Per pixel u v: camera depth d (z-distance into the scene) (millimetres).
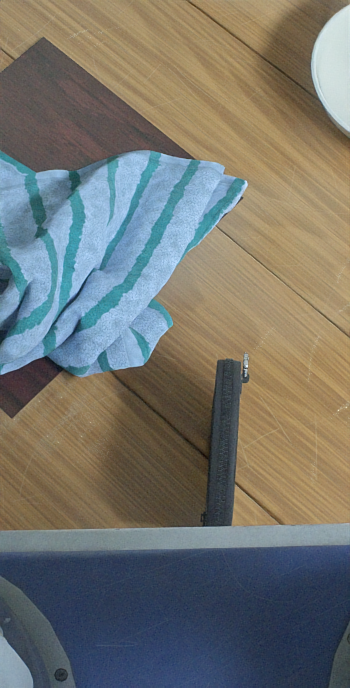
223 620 581
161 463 1051
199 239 1115
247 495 1042
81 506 1037
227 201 1119
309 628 580
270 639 578
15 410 1067
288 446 1057
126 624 581
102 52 1207
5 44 1211
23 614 581
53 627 580
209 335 1095
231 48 1208
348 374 1081
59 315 1058
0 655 398
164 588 587
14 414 1065
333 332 1096
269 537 637
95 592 586
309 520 1033
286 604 584
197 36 1214
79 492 1042
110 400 1072
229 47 1209
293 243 1128
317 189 1149
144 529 639
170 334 1095
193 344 1092
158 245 1093
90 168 1150
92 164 1152
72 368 1060
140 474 1048
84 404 1071
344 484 1044
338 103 1160
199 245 1128
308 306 1105
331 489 1043
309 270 1118
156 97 1187
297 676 572
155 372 1082
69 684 569
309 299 1108
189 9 1226
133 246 1099
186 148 1166
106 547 635
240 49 1208
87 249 1062
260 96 1188
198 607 584
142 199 1132
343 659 573
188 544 636
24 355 1066
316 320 1100
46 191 1129
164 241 1095
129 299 1053
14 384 1076
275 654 575
